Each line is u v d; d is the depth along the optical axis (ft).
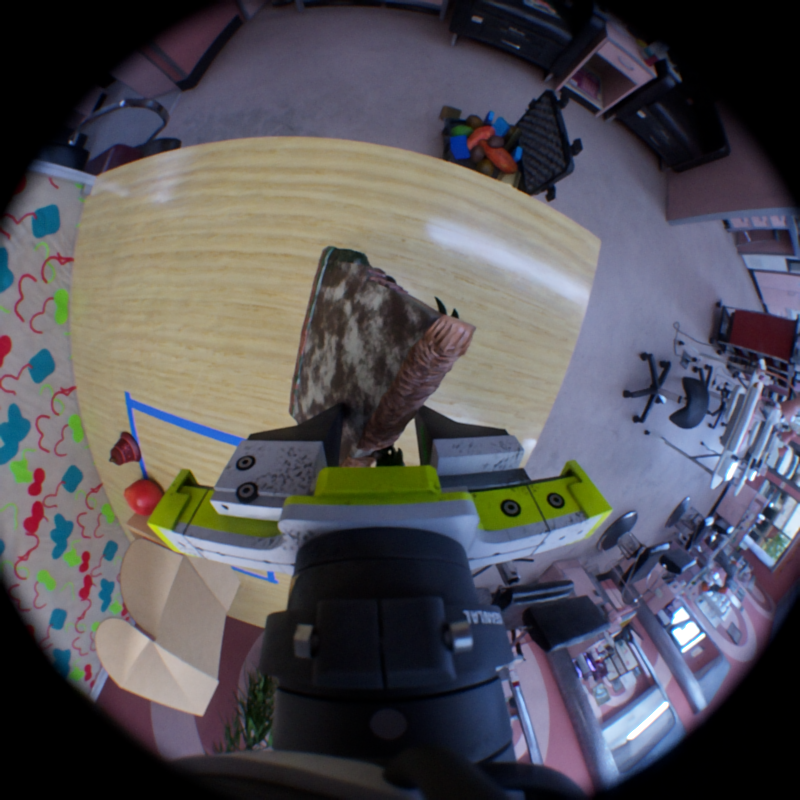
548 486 0.298
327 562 0.166
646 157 2.328
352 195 0.716
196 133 1.983
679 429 4.833
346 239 0.774
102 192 0.454
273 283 0.806
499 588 3.453
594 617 2.431
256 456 0.283
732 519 6.075
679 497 6.210
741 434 1.970
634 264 3.295
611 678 2.697
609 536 5.844
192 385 0.907
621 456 4.833
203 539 0.202
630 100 1.234
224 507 0.227
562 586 3.365
